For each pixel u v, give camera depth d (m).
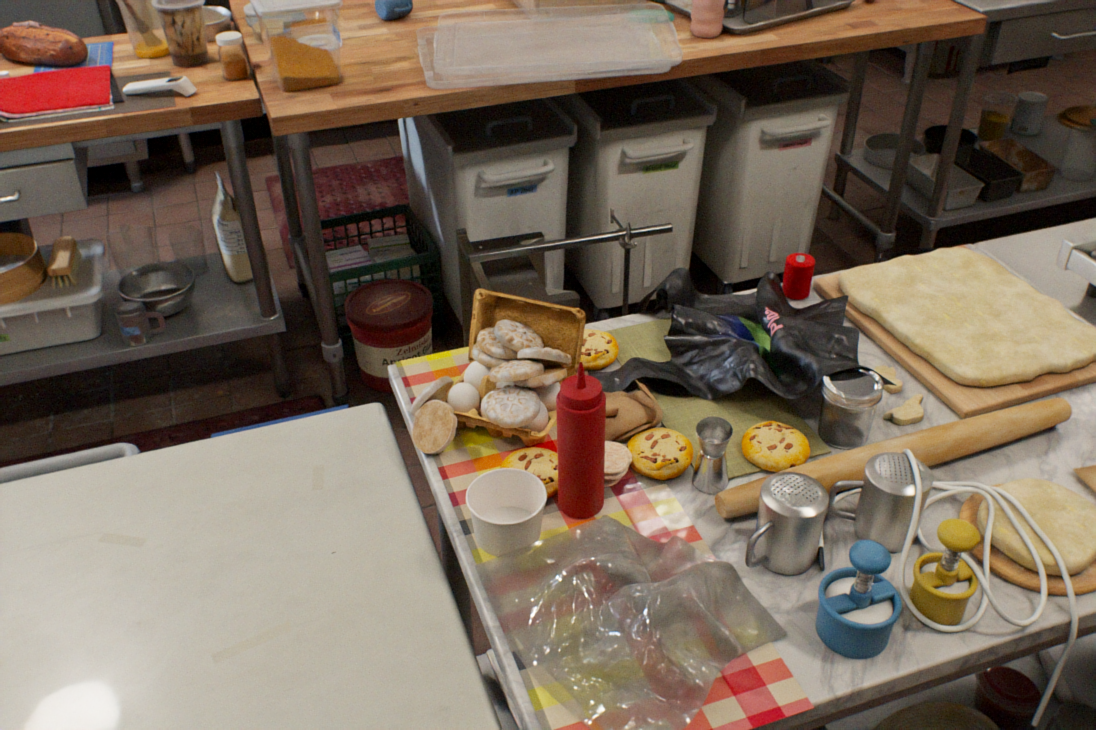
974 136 3.556
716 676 1.027
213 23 2.602
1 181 2.225
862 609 1.039
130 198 3.886
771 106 2.811
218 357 3.039
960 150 3.404
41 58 2.467
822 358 1.314
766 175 2.954
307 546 1.227
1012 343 1.423
